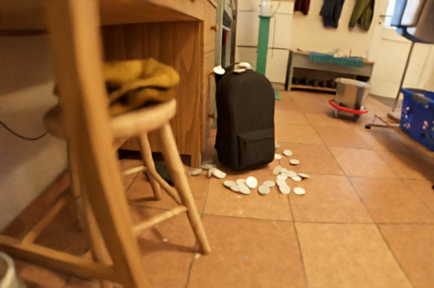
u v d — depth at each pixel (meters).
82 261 0.416
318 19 2.467
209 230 0.739
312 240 0.697
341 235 0.709
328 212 0.814
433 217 0.756
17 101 0.613
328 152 1.251
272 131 1.014
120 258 0.346
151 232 0.720
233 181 0.990
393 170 1.081
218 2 1.138
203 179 0.998
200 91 0.911
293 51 2.362
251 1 2.259
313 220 0.779
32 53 0.643
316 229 0.740
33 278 0.519
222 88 0.938
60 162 0.853
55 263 0.422
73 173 0.565
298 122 1.666
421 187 0.938
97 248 0.433
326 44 2.592
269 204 0.859
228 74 0.958
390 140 1.440
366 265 0.593
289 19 2.297
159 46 0.836
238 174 1.039
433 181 0.983
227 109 0.933
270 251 0.664
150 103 0.472
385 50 2.492
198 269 0.605
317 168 1.096
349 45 2.550
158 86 0.431
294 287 0.551
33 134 0.697
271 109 1.011
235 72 0.947
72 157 0.539
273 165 1.115
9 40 0.553
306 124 1.636
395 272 0.561
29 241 0.463
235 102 0.923
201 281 0.571
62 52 0.198
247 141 0.945
